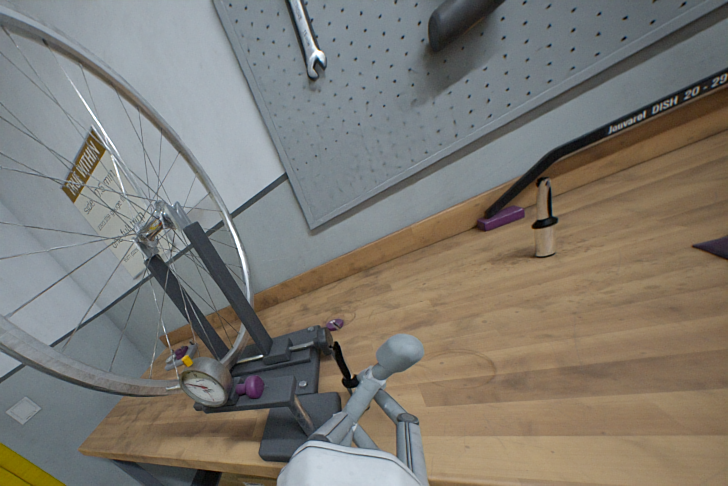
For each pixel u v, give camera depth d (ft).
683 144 1.288
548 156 1.406
